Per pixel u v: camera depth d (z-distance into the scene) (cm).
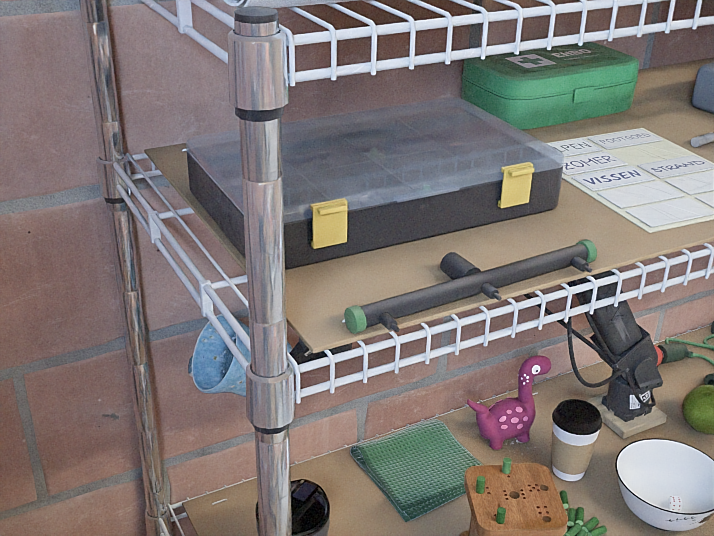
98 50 86.0
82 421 107.9
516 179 76.8
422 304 64.9
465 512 117.2
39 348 100.7
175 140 97.3
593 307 72.8
